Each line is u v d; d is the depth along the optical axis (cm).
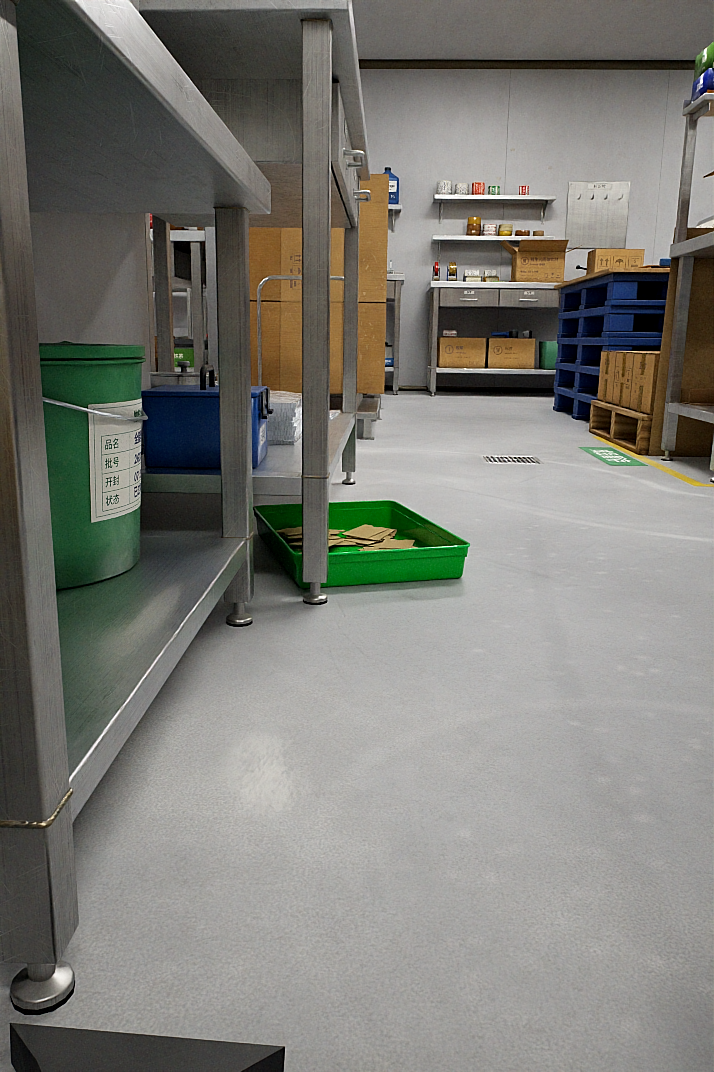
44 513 46.7
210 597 93.9
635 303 379.3
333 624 121.8
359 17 542.1
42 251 161.6
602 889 63.7
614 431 344.5
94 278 190.2
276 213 197.8
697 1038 50.1
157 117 63.8
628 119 629.8
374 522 182.3
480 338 624.9
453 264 639.7
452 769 81.2
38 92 57.6
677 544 173.2
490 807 74.6
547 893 63.1
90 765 56.2
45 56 50.1
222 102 139.2
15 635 45.5
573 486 240.8
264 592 136.7
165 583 95.1
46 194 99.6
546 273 601.9
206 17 111.9
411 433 370.9
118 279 207.0
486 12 530.9
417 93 631.5
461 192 631.8
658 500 221.2
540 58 615.8
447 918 60.2
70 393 87.2
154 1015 51.3
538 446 331.3
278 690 98.8
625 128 631.2
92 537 92.8
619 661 109.2
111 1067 43.2
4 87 40.8
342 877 64.7
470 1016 51.5
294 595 135.3
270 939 57.9
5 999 52.3
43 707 47.2
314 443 124.8
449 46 593.3
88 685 67.1
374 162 643.6
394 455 299.9
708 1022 51.3
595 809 74.6
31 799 47.8
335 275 355.1
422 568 143.1
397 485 238.4
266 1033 50.1
